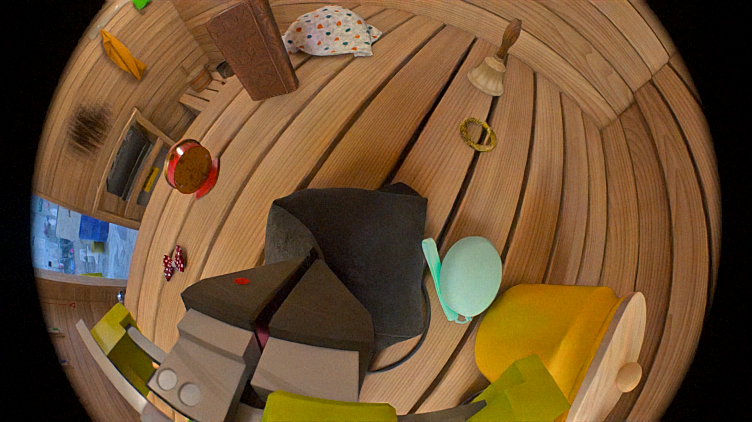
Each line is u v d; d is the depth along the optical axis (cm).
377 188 25.3
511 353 12.9
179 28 47.8
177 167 17.9
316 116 27.7
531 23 21.9
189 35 61.0
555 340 9.1
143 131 73.2
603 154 29.2
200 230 24.0
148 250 23.3
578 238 23.6
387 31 34.2
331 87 29.1
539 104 29.7
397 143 26.5
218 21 11.3
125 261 105.6
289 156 26.2
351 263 21.3
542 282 23.2
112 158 38.5
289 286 6.9
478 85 28.9
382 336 19.3
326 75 29.9
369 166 25.8
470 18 31.1
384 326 19.4
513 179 25.6
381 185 25.9
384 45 32.1
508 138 27.2
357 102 28.2
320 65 30.6
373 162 25.9
